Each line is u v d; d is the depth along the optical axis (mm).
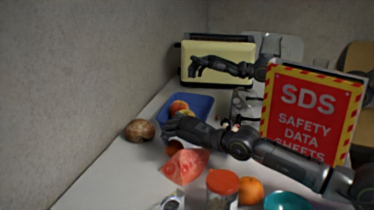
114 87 1215
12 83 771
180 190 908
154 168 1078
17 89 788
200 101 1421
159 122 1238
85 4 979
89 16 1007
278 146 919
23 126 824
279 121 1072
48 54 867
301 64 1022
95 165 1083
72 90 985
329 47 2112
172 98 1396
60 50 908
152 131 1198
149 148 1169
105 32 1102
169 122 1071
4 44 733
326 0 2005
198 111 1395
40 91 861
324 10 2031
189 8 1859
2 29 722
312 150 1046
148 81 1491
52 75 894
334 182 838
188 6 1838
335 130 983
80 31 977
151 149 1165
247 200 914
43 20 832
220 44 1498
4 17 722
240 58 1508
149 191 988
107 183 1013
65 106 966
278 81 1024
